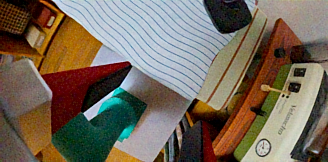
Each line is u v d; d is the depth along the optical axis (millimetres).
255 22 354
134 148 378
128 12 281
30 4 652
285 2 331
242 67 336
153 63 288
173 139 762
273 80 371
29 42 668
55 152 796
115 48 272
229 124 340
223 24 281
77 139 123
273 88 338
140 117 387
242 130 340
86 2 255
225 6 284
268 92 365
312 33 345
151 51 289
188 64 305
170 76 291
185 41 307
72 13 245
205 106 730
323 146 157
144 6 289
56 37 907
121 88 379
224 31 282
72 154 107
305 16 315
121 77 59
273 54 376
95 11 260
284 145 202
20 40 600
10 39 468
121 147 367
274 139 232
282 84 312
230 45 332
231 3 273
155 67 287
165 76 288
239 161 275
